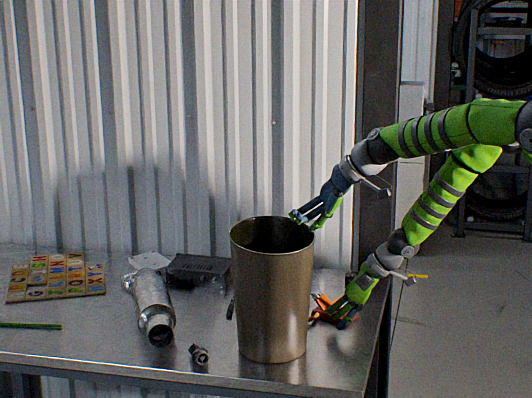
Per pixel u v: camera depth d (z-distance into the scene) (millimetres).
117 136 2614
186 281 2448
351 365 1998
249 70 2476
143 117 2594
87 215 2745
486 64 6141
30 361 2069
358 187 2507
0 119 2713
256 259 1890
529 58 6061
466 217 5807
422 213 2003
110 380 2081
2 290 2436
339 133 2471
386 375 2654
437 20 5298
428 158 5494
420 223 2008
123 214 2691
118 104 2581
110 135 2641
